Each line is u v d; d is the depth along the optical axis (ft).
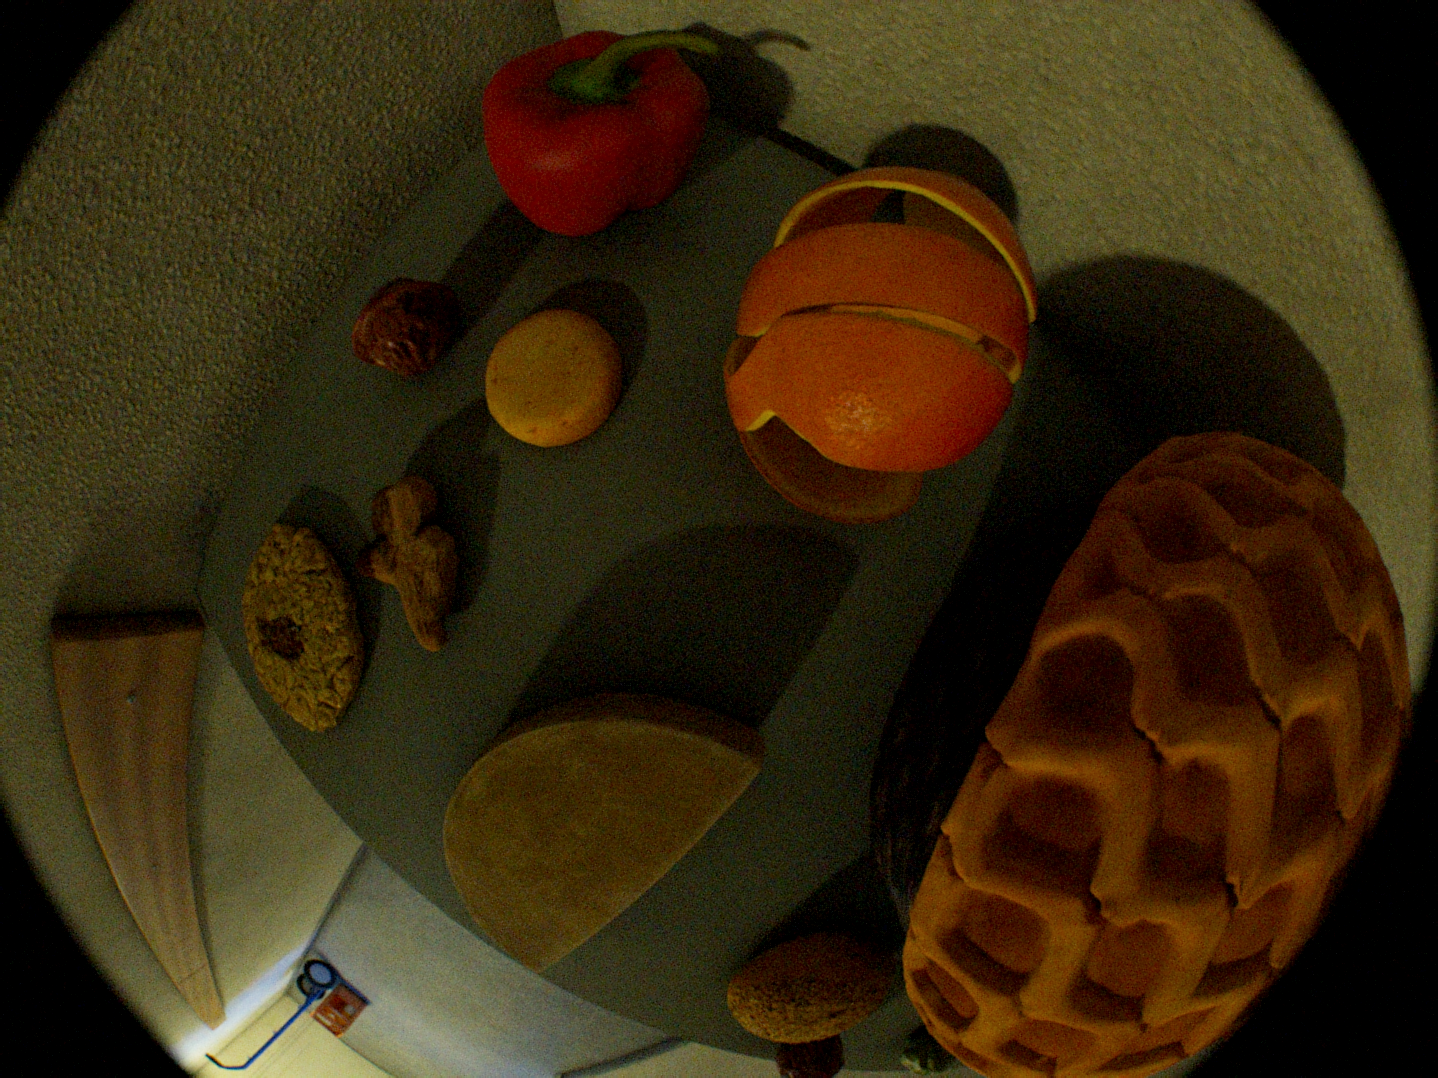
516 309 0.495
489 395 0.456
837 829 0.420
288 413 0.499
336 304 0.515
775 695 0.441
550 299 0.495
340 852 2.383
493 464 0.476
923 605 0.445
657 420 0.474
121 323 0.198
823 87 0.427
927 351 0.216
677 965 0.400
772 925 0.406
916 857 0.267
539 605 0.459
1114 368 0.463
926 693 0.373
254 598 0.435
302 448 0.491
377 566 0.419
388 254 0.519
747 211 0.500
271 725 0.450
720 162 0.511
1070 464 0.453
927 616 0.444
